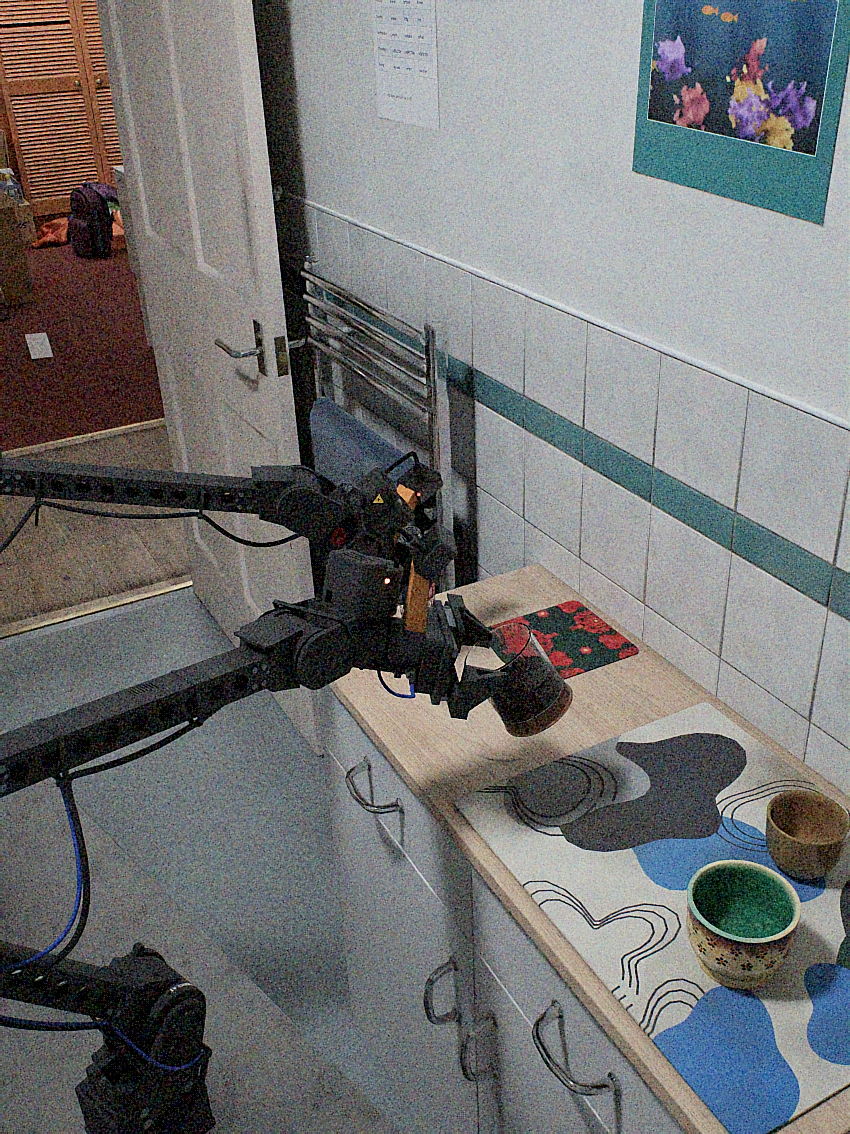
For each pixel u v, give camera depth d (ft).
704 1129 2.924
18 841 4.830
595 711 4.529
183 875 7.660
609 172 4.345
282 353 7.113
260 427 7.735
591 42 4.236
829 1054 3.090
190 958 4.228
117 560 11.729
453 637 3.680
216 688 3.291
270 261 6.841
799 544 3.917
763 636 4.224
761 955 3.161
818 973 3.332
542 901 3.625
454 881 4.252
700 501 4.348
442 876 4.360
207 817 8.168
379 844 5.003
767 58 3.492
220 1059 3.836
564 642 4.975
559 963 3.445
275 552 8.352
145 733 3.002
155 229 8.860
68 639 10.394
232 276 7.503
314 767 8.623
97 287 21.625
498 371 5.492
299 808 8.216
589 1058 3.562
